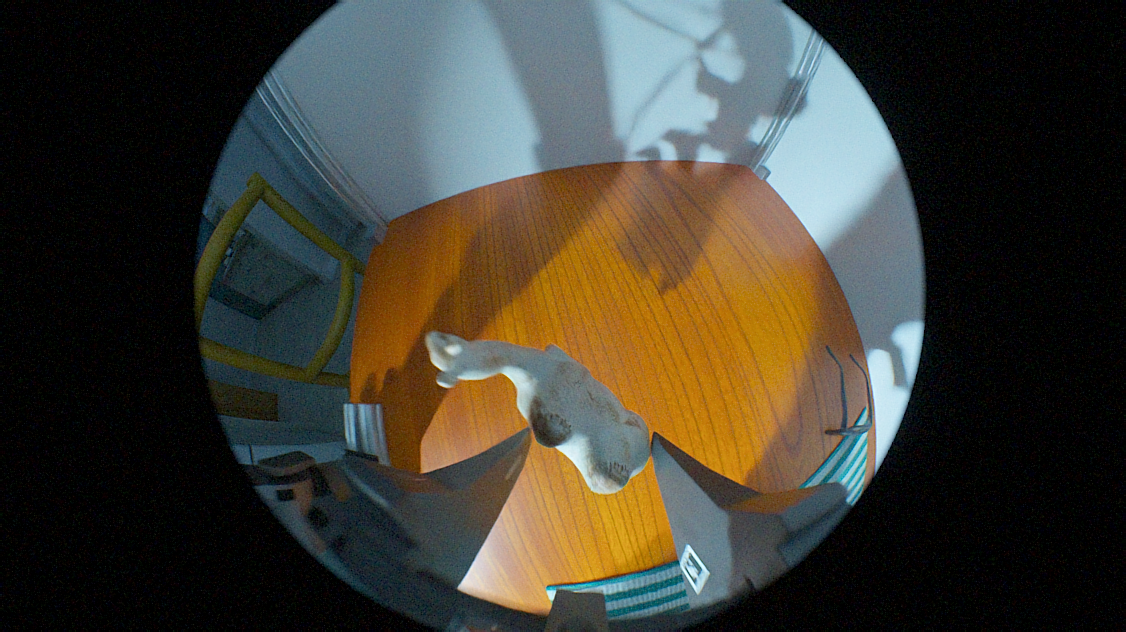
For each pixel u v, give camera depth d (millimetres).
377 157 192
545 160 294
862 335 128
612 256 231
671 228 247
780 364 156
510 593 63
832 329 156
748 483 104
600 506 121
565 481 135
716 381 162
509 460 65
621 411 91
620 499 123
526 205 276
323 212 1113
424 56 107
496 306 212
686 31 105
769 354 164
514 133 239
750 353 169
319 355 526
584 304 208
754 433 129
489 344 96
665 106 223
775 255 222
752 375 158
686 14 81
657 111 231
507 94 185
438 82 143
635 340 188
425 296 222
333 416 722
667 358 178
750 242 233
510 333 199
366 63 79
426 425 158
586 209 266
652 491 123
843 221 152
